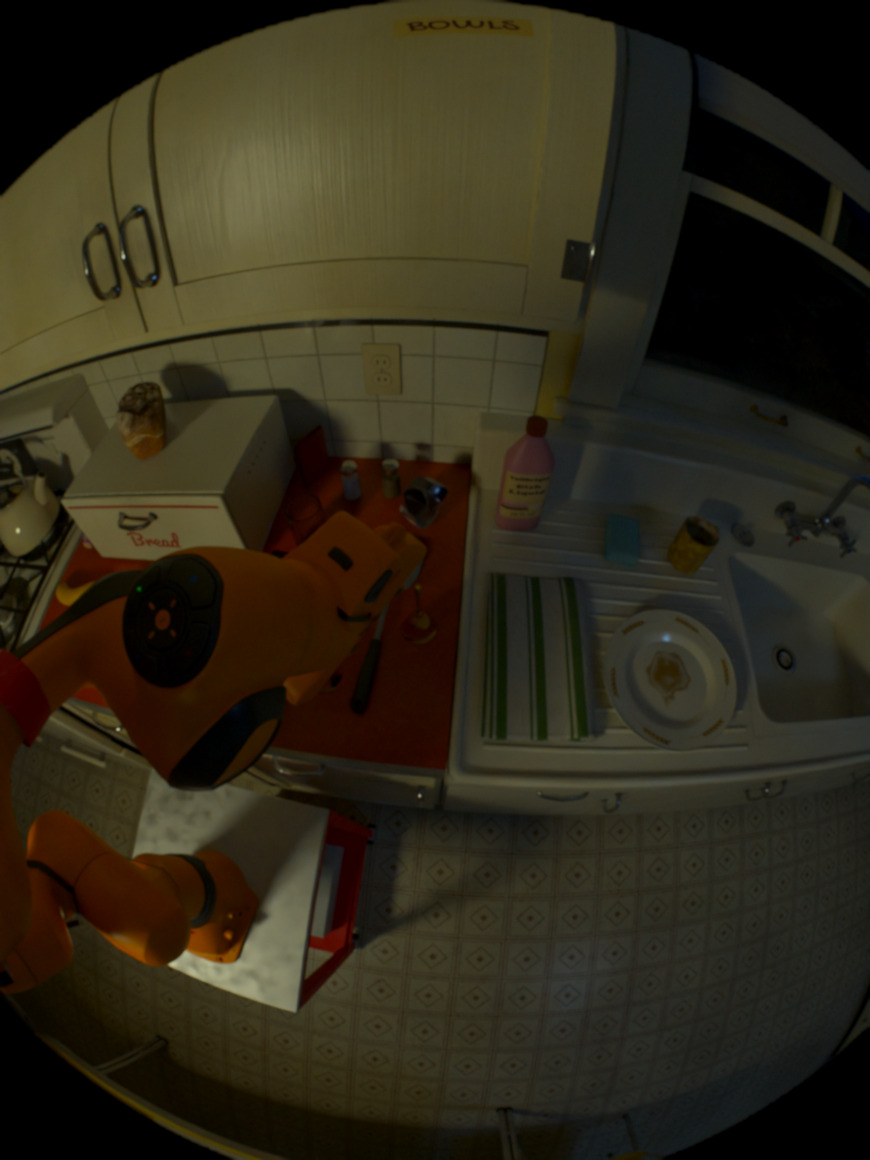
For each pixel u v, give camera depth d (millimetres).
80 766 1384
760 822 1369
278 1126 637
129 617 207
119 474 682
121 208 249
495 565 845
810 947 1020
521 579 820
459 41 136
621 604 810
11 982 75
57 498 936
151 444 676
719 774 632
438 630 765
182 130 189
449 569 830
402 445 946
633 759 660
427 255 353
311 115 212
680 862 1317
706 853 1326
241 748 255
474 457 881
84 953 946
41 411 670
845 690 906
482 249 344
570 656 733
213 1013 946
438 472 961
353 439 938
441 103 209
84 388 760
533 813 1277
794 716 875
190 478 670
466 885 1299
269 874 665
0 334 337
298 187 283
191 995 972
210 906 523
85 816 1278
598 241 327
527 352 732
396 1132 702
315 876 672
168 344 711
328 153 253
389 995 1076
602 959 1142
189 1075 722
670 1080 780
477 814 1430
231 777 293
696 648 747
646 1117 656
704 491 871
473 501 914
